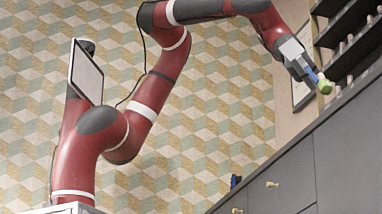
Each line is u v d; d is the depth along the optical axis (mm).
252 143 2569
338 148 1416
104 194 2293
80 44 1887
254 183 1867
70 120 1861
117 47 2468
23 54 2317
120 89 2425
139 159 2378
